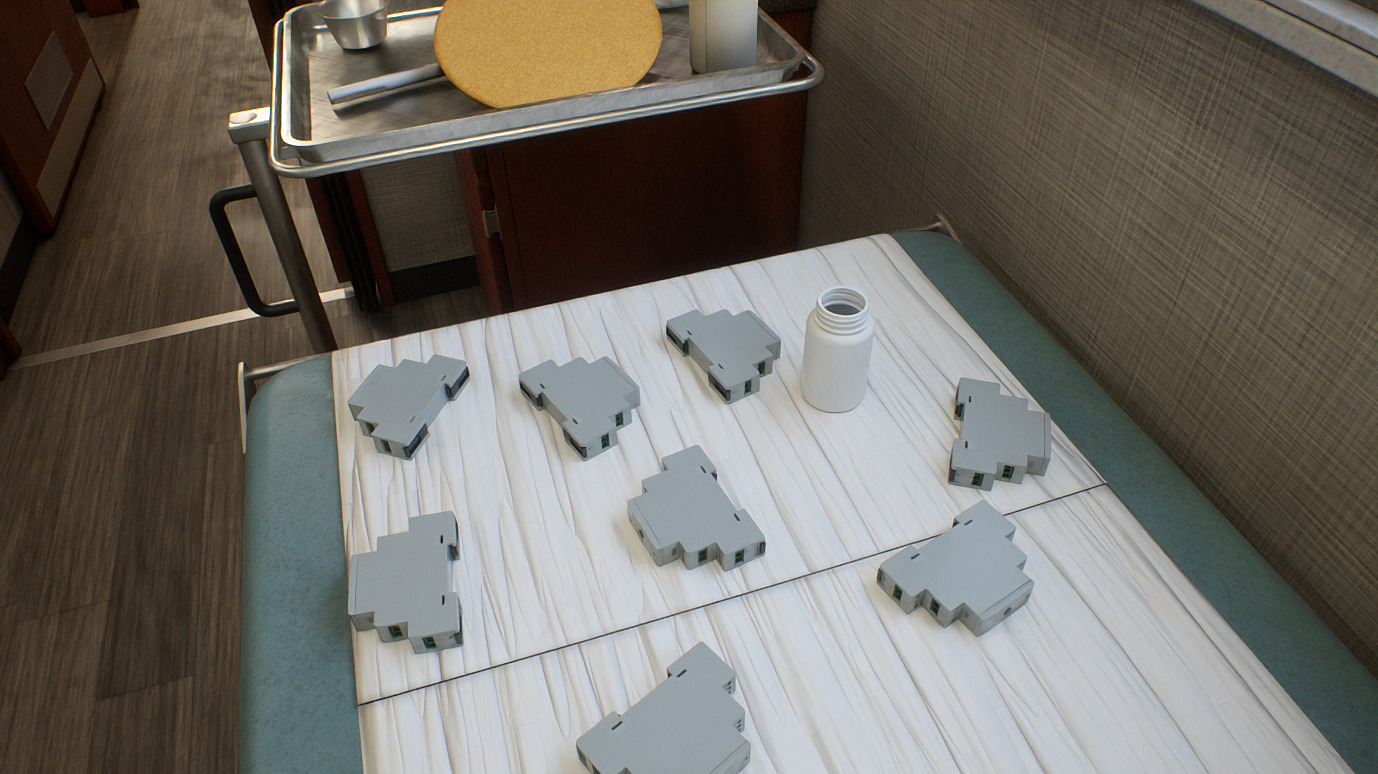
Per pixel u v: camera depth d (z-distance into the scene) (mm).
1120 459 641
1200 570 569
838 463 641
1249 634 534
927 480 627
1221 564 572
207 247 2304
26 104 2350
